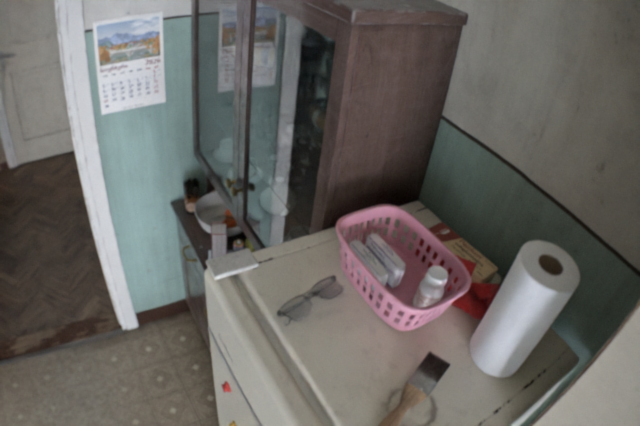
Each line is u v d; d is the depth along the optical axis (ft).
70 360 6.946
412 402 2.085
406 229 3.250
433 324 2.558
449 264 2.647
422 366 2.263
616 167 2.082
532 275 1.884
